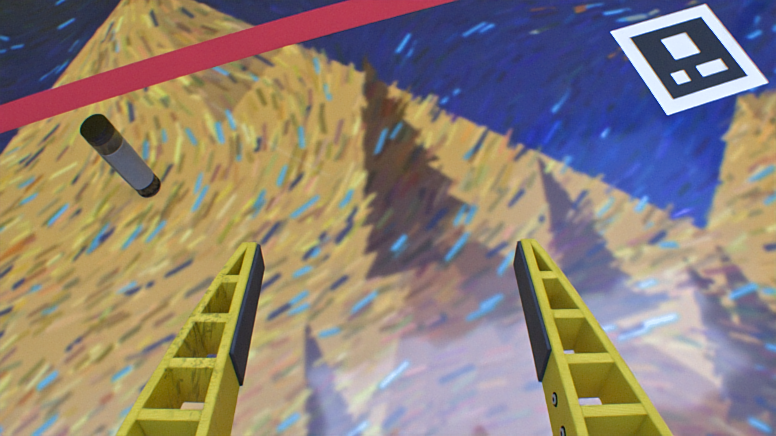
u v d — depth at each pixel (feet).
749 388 1.106
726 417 1.088
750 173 1.316
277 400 1.210
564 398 0.421
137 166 1.376
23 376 1.296
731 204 1.287
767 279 1.199
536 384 1.164
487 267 1.290
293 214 1.408
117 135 1.284
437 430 1.146
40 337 1.337
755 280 1.202
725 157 1.342
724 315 1.178
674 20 1.546
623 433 0.421
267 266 1.353
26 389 1.281
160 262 1.391
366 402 1.188
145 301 1.348
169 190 1.483
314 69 1.609
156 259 1.396
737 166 1.328
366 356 1.231
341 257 1.342
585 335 0.483
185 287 1.353
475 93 1.508
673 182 1.329
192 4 1.797
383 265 1.321
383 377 1.207
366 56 1.608
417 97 1.523
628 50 1.516
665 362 1.151
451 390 1.179
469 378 1.185
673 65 1.478
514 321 1.228
